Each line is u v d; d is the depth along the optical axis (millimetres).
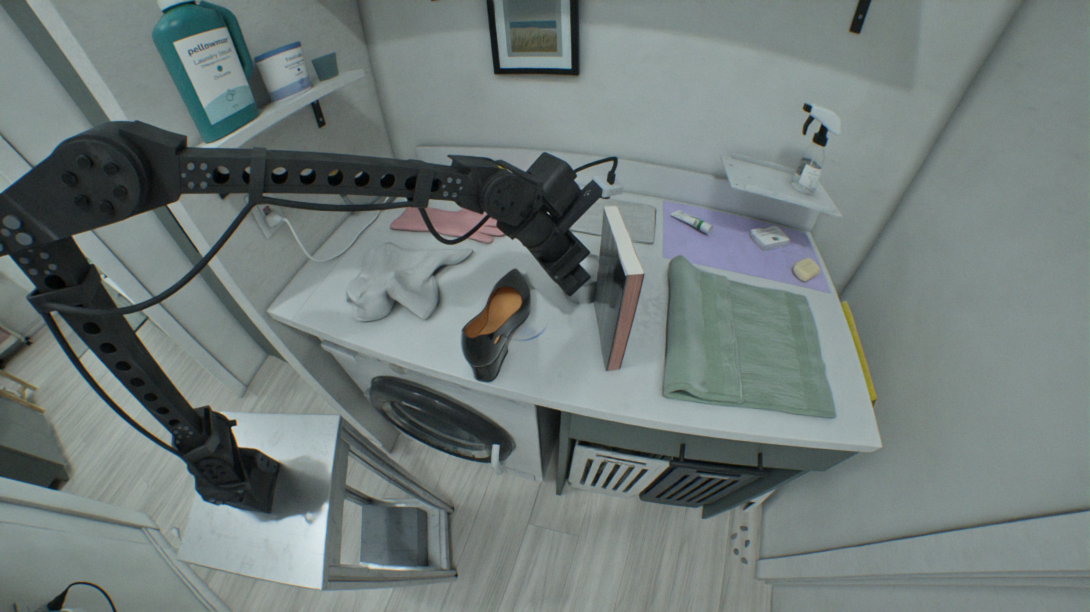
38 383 1465
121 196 143
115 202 143
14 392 1229
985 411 324
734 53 568
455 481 1244
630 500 1152
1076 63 196
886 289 653
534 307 650
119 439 1224
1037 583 190
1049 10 214
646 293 658
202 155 190
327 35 635
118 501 987
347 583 400
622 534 1064
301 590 883
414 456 1317
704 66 616
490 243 783
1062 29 204
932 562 323
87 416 1304
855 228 721
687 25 562
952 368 410
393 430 1333
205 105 363
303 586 337
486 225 818
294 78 503
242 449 415
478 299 671
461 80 812
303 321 654
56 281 152
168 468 1153
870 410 427
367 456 611
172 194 185
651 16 574
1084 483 172
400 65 808
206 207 487
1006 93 302
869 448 392
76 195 122
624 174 873
